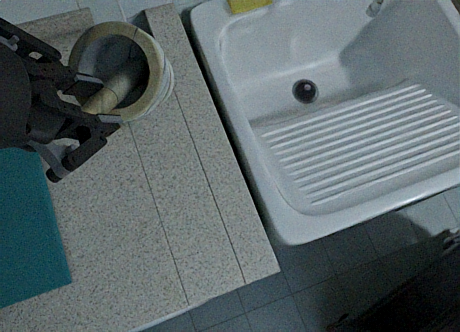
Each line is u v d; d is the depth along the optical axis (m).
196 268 0.762
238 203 0.808
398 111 1.042
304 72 1.279
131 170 0.810
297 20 1.068
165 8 0.935
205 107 0.867
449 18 1.023
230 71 1.164
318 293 1.661
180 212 0.793
